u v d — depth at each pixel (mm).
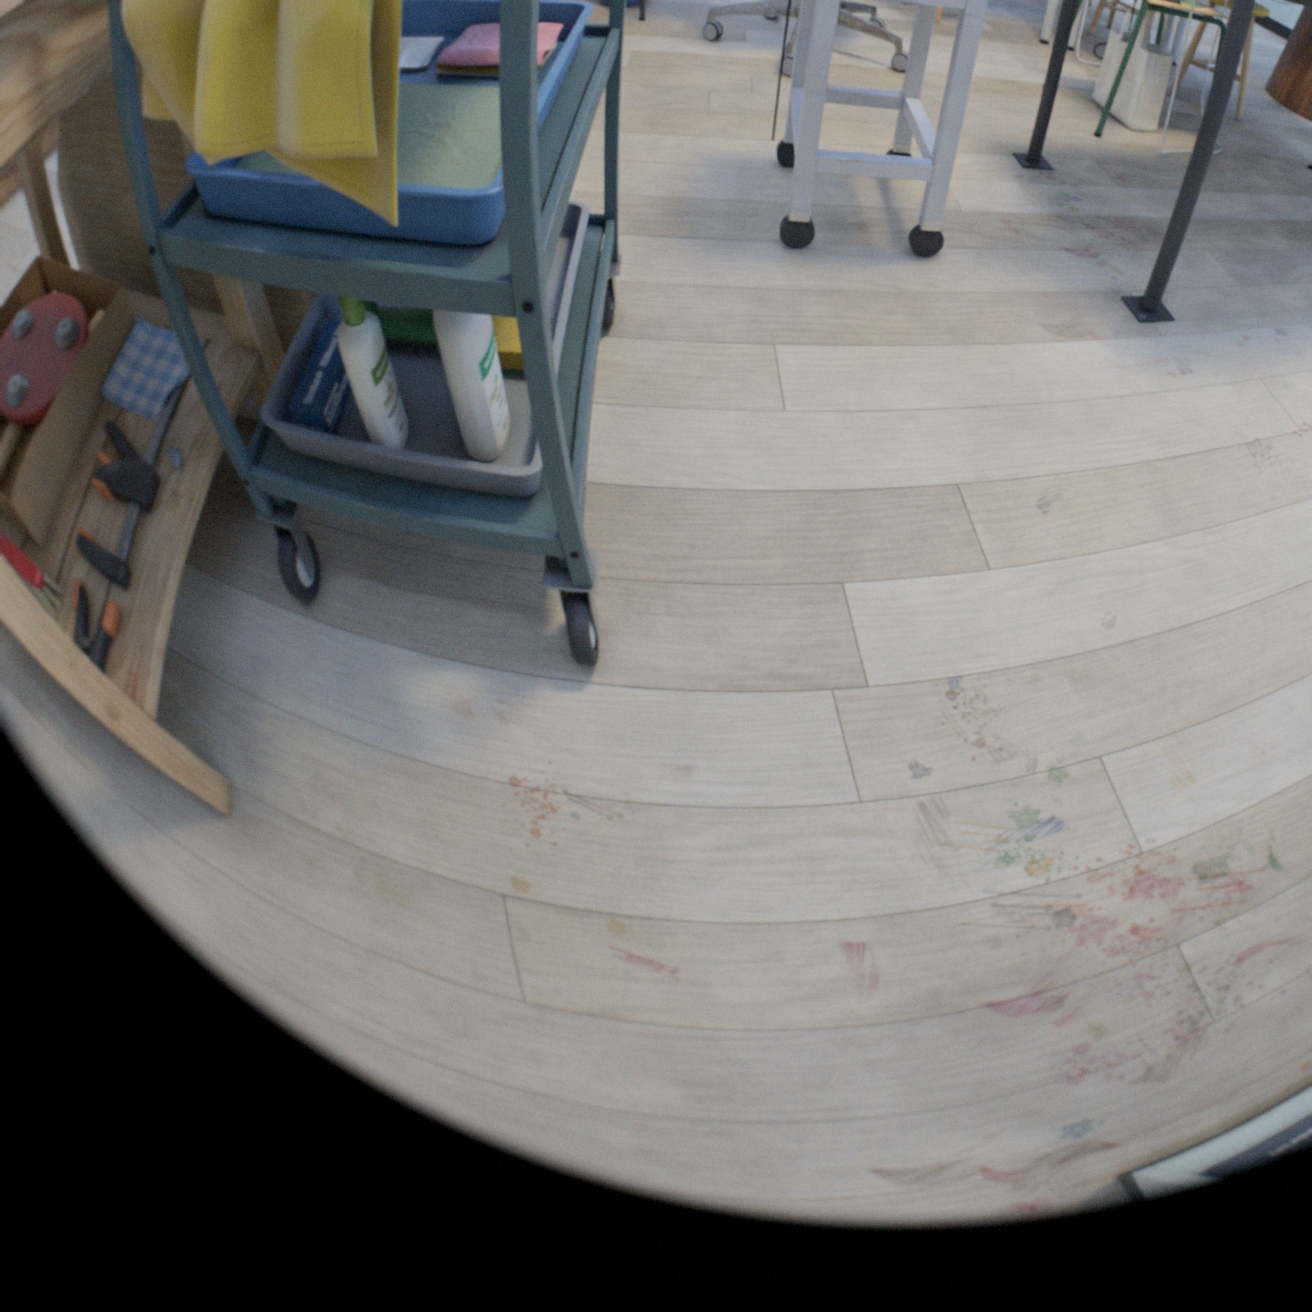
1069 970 351
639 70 2345
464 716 540
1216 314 1606
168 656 325
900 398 1233
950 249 1692
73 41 294
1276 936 334
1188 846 510
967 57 1463
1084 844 532
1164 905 428
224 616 457
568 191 662
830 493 1021
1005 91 2721
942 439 1159
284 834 225
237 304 678
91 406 424
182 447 504
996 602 880
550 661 660
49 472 269
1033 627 845
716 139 1990
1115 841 532
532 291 500
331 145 349
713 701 676
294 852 210
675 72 2376
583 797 502
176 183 703
